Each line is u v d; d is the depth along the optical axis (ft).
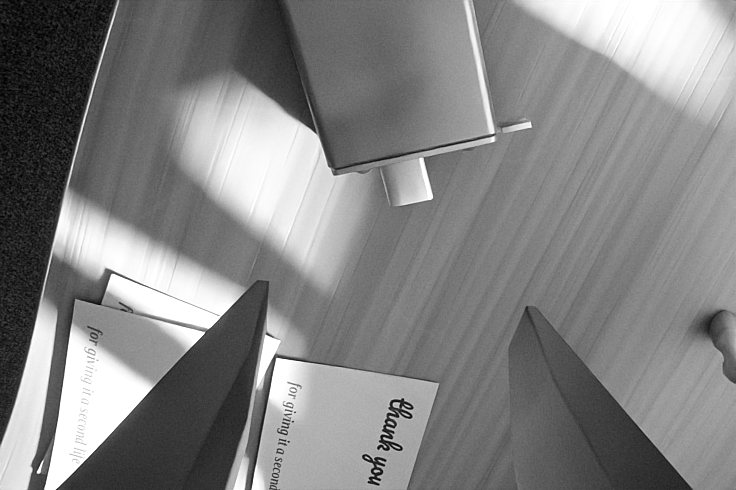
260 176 0.582
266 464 0.687
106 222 0.569
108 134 0.543
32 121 2.657
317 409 0.676
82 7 2.544
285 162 0.581
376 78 0.479
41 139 2.690
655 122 0.635
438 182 0.615
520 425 0.281
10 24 2.517
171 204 0.575
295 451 0.689
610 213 0.661
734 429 0.801
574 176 0.639
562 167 0.633
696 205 0.677
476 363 0.695
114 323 0.597
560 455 0.243
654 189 0.661
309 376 0.660
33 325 0.589
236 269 0.608
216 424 0.192
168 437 0.178
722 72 0.630
